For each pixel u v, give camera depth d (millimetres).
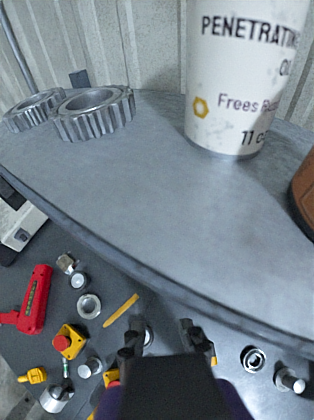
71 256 493
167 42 172
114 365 318
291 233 77
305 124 162
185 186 100
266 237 77
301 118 158
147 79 232
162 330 365
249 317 56
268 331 50
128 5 143
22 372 285
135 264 71
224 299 63
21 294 420
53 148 139
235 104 79
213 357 271
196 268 72
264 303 60
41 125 177
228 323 56
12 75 363
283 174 101
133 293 424
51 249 509
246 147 101
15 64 323
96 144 133
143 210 92
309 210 68
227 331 349
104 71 247
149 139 131
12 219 463
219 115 88
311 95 132
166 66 202
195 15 55
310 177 67
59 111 134
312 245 71
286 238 76
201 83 81
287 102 158
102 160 120
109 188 103
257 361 292
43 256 495
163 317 384
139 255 78
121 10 150
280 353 293
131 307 403
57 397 246
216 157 112
